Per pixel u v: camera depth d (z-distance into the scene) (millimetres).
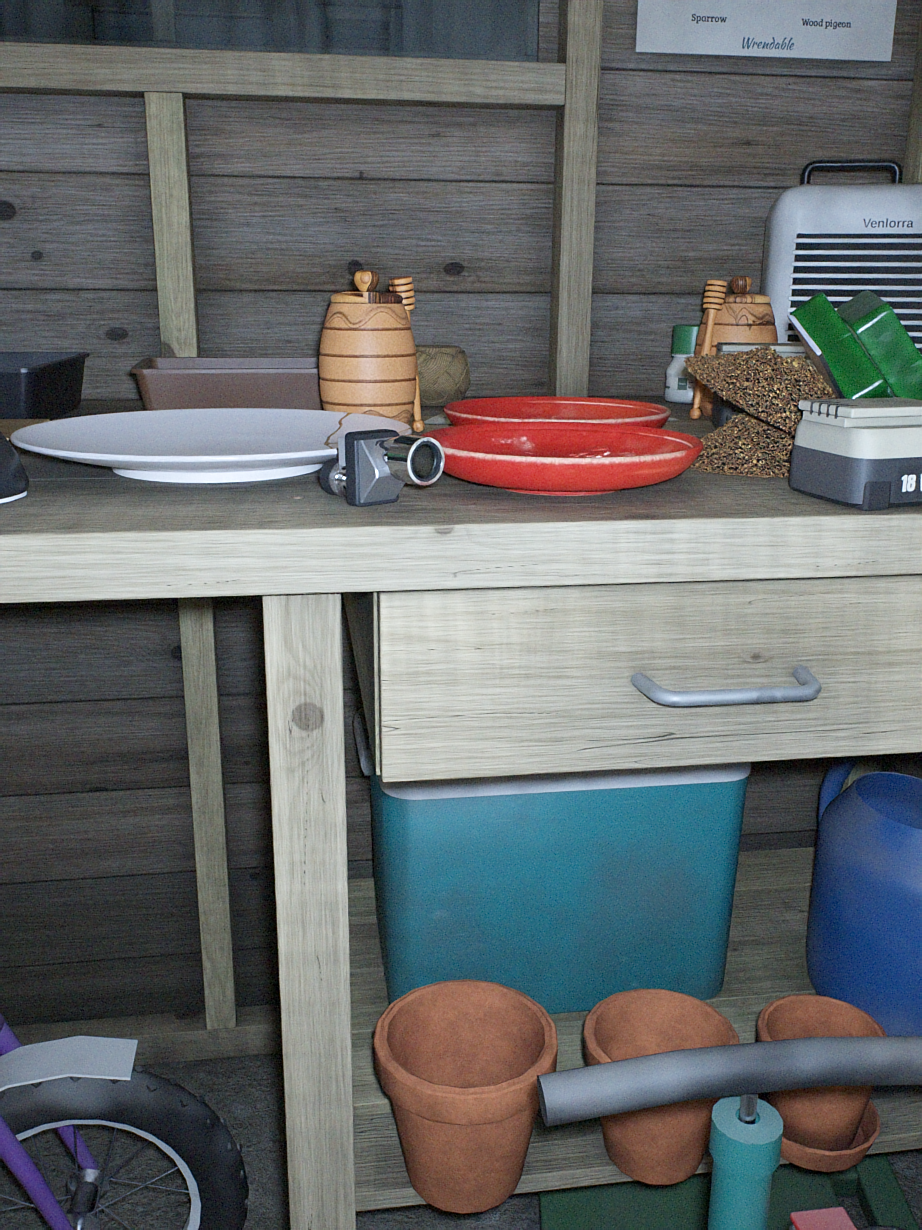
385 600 615
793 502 670
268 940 1487
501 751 652
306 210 1239
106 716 1368
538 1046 923
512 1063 957
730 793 1098
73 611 1326
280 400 1026
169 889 1445
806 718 676
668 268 1317
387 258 1266
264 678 1384
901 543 642
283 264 1252
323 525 595
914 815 1208
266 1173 1285
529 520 612
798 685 669
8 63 1117
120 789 1399
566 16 1188
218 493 684
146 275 1233
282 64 1154
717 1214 646
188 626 1306
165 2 1170
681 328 1218
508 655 635
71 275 1222
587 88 1205
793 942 1277
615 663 647
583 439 791
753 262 1330
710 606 645
